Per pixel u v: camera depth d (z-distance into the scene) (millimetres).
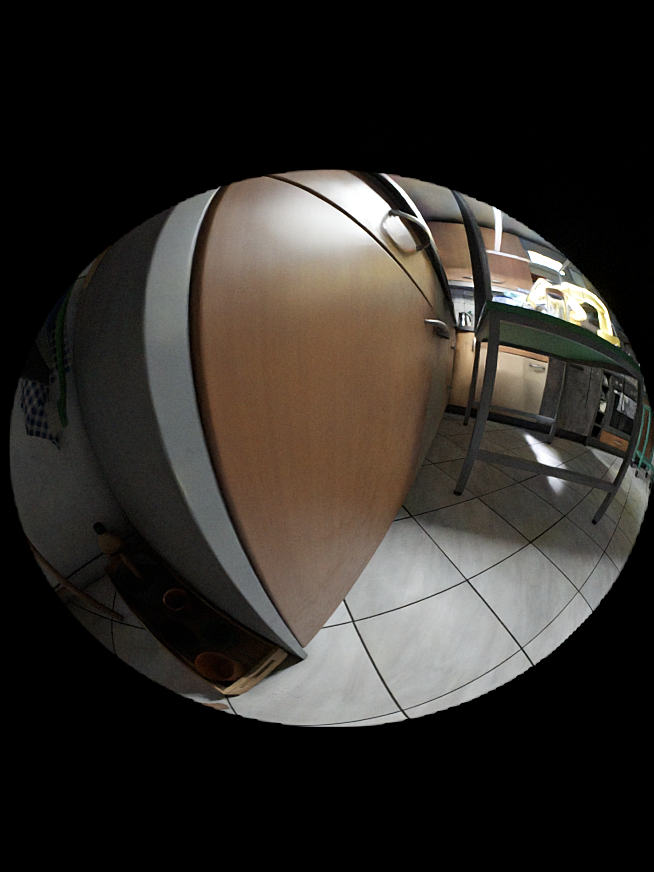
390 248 164
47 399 214
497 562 507
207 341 65
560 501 711
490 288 454
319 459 153
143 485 109
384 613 414
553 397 1340
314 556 189
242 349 79
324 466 162
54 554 229
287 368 104
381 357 205
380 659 296
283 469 122
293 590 170
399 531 672
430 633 344
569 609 242
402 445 394
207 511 83
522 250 873
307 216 68
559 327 395
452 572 505
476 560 530
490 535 614
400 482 486
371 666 280
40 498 226
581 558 399
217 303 61
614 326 571
